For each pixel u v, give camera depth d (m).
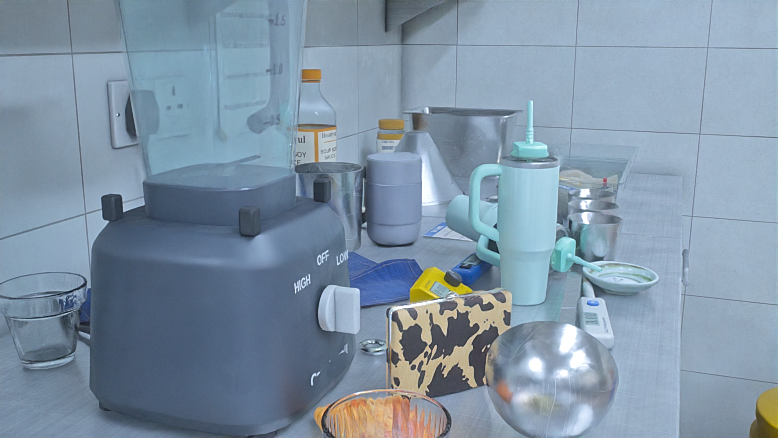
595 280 0.983
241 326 0.604
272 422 0.622
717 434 1.963
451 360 0.705
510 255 0.938
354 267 1.096
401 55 2.041
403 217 1.191
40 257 0.918
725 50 1.773
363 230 1.315
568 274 0.962
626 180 1.785
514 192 0.916
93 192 0.994
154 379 0.631
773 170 1.791
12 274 0.880
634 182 1.761
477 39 1.965
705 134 1.825
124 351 0.638
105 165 1.011
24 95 0.875
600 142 1.913
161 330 0.622
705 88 1.804
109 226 0.651
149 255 0.617
